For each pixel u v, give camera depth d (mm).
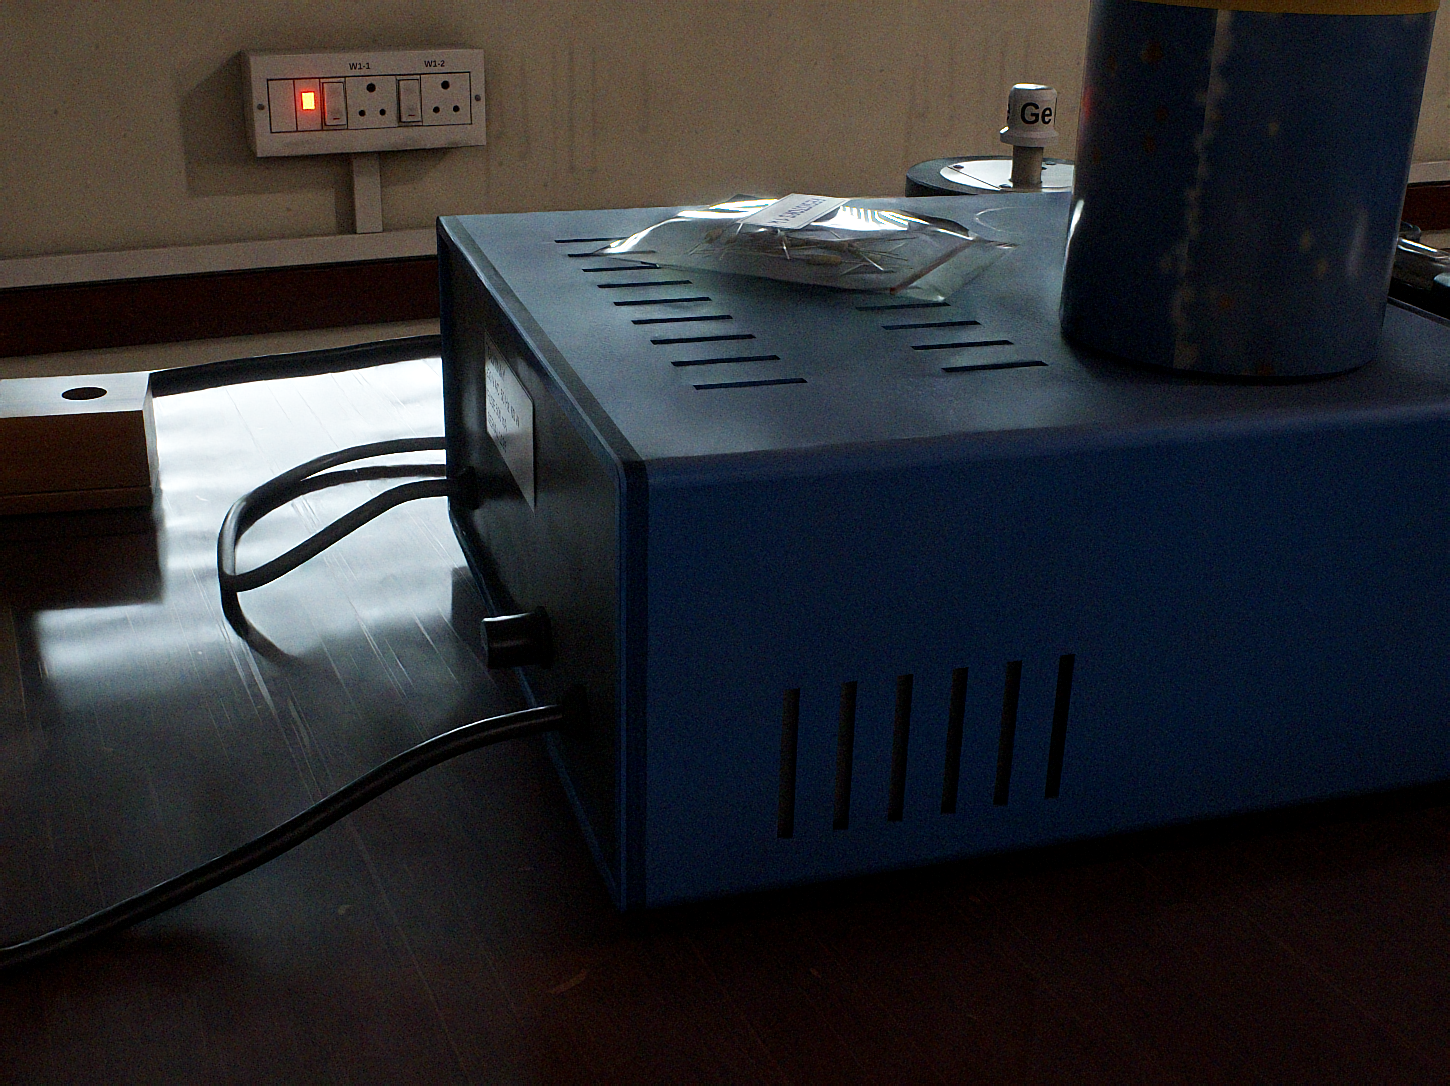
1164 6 399
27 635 552
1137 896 430
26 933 405
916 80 1838
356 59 1538
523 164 1693
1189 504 402
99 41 1494
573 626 436
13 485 639
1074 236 445
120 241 1563
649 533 363
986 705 407
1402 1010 389
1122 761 426
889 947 408
